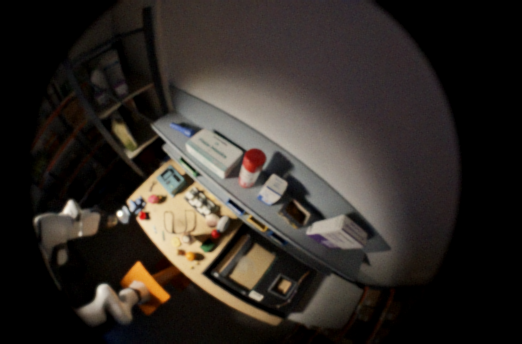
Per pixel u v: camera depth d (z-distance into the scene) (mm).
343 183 330
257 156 361
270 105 321
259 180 527
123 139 582
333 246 384
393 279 331
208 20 176
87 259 741
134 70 627
